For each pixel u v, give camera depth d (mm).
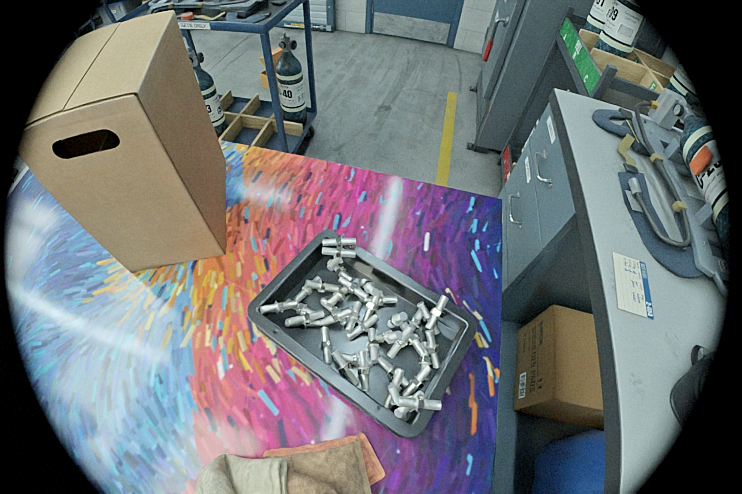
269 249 583
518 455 948
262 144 1756
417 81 2592
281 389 451
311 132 2030
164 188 411
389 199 668
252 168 698
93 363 446
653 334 487
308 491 315
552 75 1584
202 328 493
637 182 650
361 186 685
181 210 453
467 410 448
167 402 428
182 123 436
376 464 401
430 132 2204
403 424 384
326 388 456
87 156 335
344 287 516
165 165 382
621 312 508
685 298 529
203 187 499
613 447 403
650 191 691
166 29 399
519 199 1075
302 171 701
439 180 1939
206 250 544
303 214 633
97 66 337
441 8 2762
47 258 541
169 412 420
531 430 992
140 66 331
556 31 1403
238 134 1834
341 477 354
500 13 1786
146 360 458
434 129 2227
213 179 570
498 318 531
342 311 471
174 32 435
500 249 612
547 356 914
